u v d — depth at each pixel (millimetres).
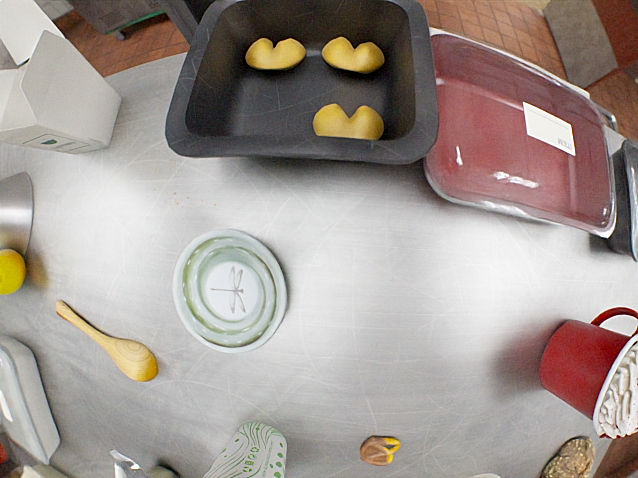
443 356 194
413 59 125
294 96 184
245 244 173
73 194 186
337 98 184
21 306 190
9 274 149
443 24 1013
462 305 193
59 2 706
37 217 186
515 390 196
